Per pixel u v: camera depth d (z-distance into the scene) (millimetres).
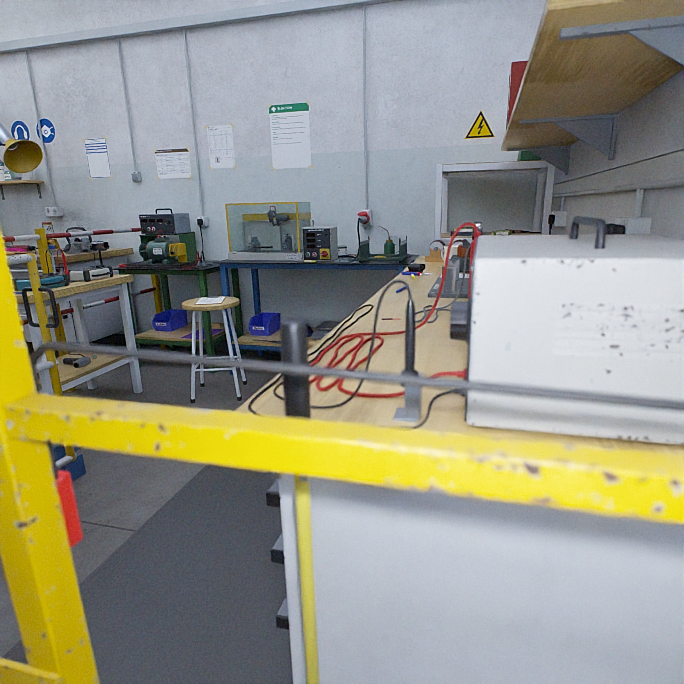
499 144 3077
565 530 637
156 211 3625
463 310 643
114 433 371
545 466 289
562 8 693
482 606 703
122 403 393
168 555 1640
